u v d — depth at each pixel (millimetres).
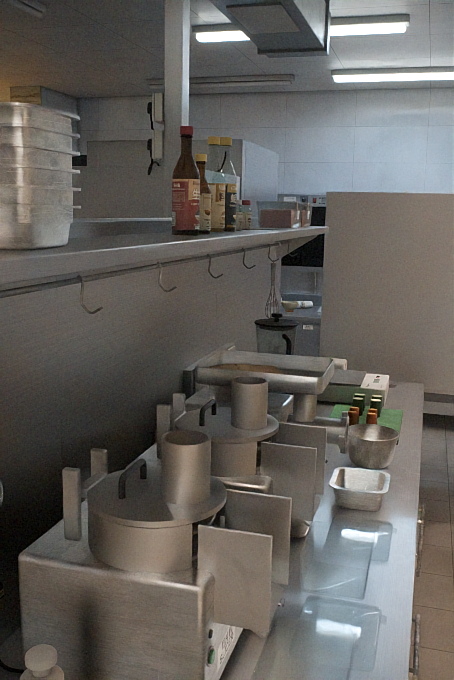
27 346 1302
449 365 3527
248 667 1233
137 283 1776
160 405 1548
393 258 3524
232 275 2632
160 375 1979
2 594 1192
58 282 1237
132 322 1763
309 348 5511
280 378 1840
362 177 5847
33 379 1330
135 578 1066
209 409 1666
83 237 1454
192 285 2193
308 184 5987
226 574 1075
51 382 1396
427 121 5623
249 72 5130
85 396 1543
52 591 1113
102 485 1192
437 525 3730
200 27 3849
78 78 5490
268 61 4740
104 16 3703
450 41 4063
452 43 4109
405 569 1589
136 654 1087
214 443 1459
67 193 1065
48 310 1365
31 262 860
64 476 1154
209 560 1079
